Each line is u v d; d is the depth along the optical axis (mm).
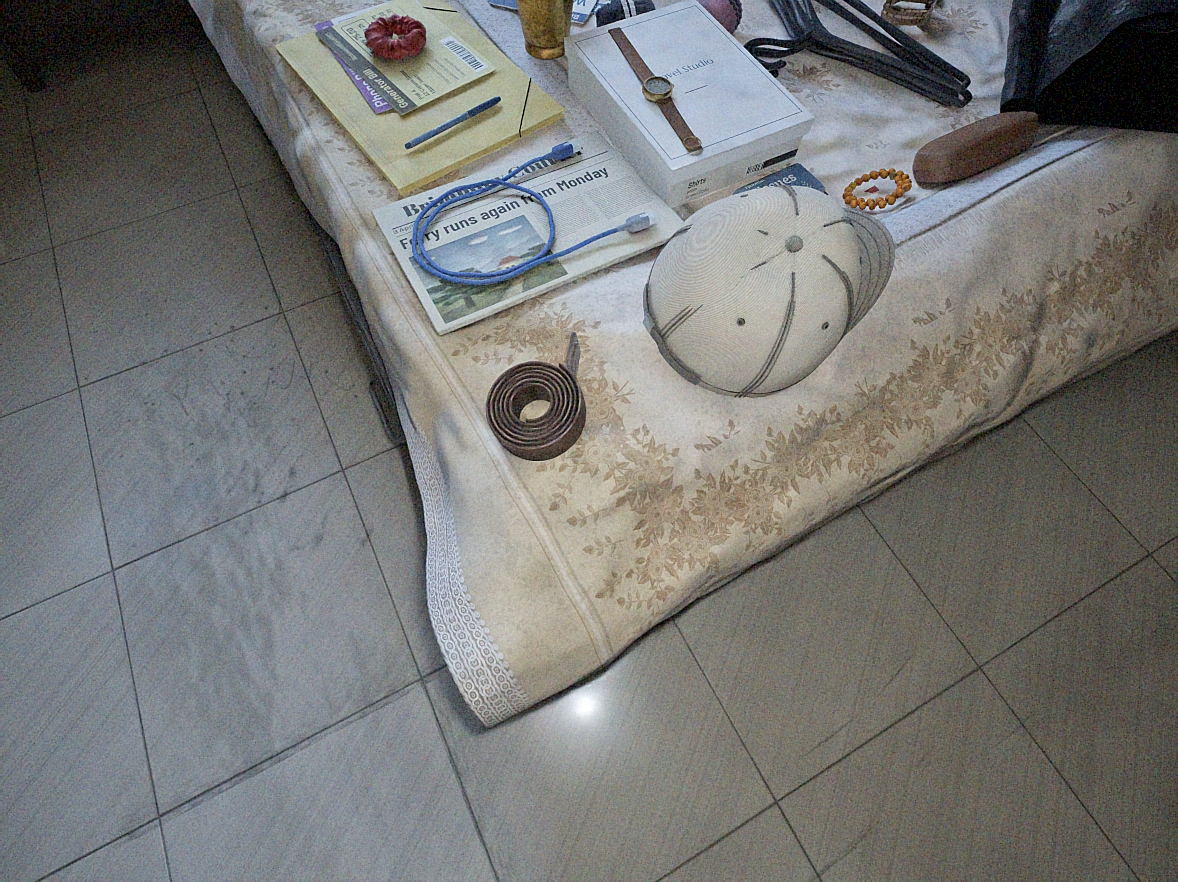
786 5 843
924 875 822
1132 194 663
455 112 729
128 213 1325
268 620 955
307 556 1001
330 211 697
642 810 850
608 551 524
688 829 841
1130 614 979
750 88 682
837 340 511
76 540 1007
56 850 820
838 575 999
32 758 867
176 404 1121
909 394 609
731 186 696
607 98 684
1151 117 679
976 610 978
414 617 960
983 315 626
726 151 638
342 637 946
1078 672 939
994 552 1020
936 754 886
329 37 778
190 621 953
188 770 864
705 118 659
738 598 981
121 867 814
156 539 1009
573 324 574
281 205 1342
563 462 532
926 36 826
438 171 696
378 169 694
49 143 1417
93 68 1538
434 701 908
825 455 591
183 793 851
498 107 735
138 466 1066
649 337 559
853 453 595
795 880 818
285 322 1205
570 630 506
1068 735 900
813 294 470
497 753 879
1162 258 691
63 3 1373
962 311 619
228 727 888
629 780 866
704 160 633
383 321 631
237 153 1411
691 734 893
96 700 902
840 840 838
